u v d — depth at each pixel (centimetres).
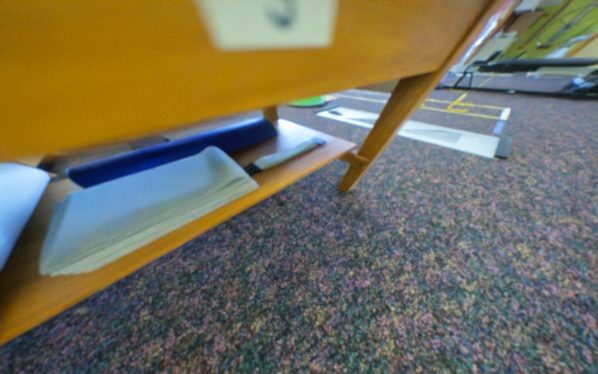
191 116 6.1
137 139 124.5
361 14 7.6
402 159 90.0
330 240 51.9
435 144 103.4
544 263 44.5
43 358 32.8
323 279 42.9
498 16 297.8
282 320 36.5
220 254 49.3
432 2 10.4
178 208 23.5
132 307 39.2
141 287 42.7
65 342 34.6
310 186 73.7
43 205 31.4
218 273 44.9
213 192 26.2
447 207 61.5
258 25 5.3
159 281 43.7
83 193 25.9
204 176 28.7
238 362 31.6
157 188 26.4
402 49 12.3
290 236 53.5
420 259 46.4
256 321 36.5
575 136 106.8
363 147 42.6
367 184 73.7
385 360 31.3
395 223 56.4
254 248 50.5
